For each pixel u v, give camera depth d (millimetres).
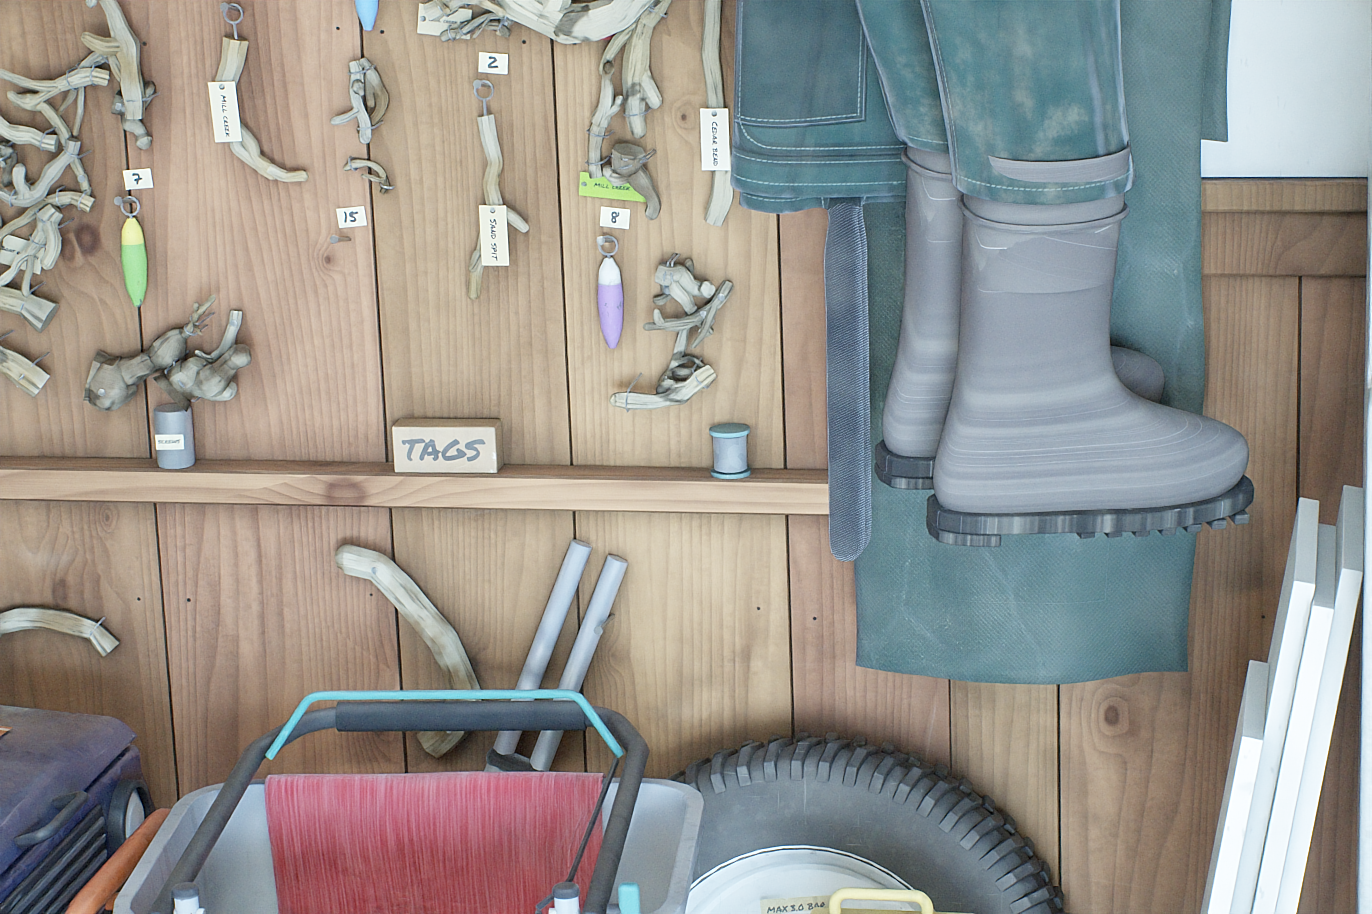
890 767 3471
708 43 3410
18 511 3730
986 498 2963
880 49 2921
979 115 2825
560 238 3534
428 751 3673
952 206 2961
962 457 2949
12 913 3153
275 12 3524
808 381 3524
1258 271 3389
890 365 3306
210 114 3567
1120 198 2867
